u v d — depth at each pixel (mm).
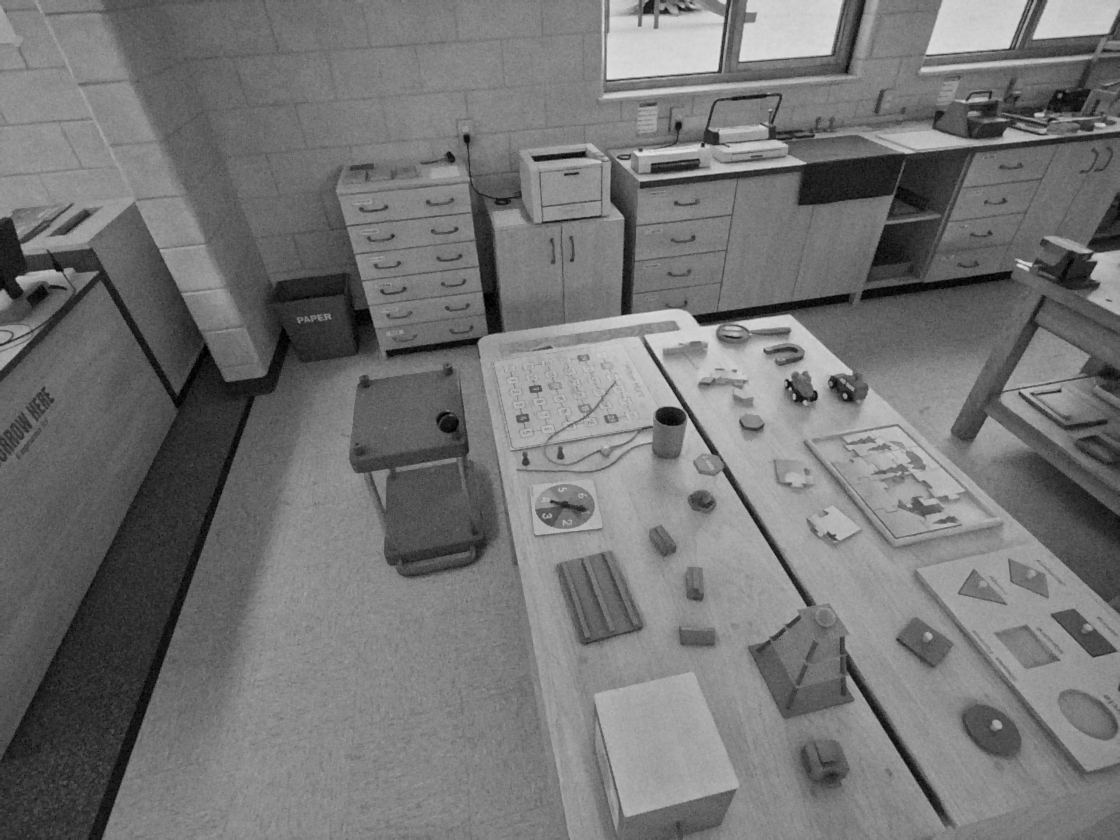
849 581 879
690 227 2815
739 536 954
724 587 878
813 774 656
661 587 882
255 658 1772
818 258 3084
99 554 2044
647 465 1094
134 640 1836
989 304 3321
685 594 871
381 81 2673
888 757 687
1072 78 3385
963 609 824
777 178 2752
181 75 2408
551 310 2909
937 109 3126
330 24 2504
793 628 728
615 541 955
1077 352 2908
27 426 1812
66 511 1919
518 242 2652
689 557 924
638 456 1115
